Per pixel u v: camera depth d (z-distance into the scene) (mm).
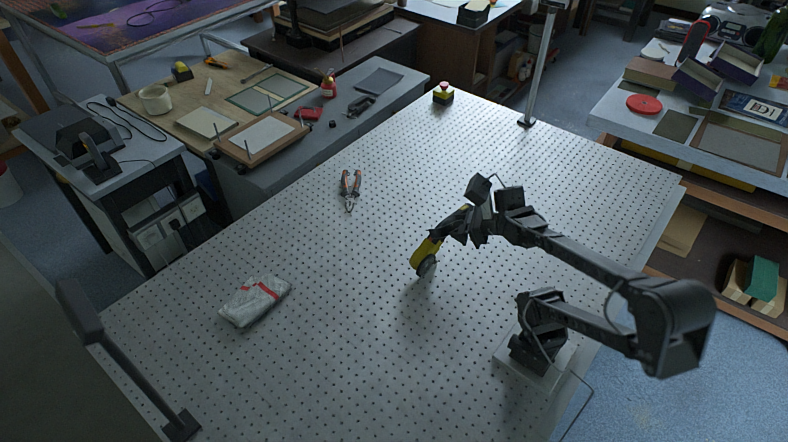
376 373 1087
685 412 1825
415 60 2742
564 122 3282
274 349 1133
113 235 2118
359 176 1561
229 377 1079
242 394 1051
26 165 2922
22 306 2171
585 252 825
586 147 1723
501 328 1174
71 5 2627
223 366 1099
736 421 1800
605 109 1891
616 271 740
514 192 1043
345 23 2387
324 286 1266
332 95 2049
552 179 1591
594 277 788
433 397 1047
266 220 1447
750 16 2238
